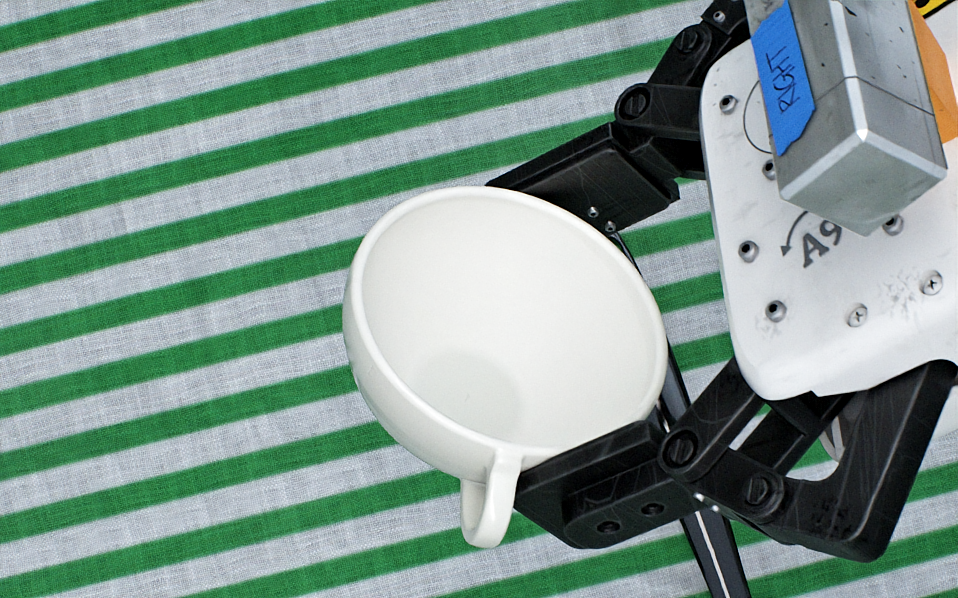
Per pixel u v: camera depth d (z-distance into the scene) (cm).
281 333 88.3
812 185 45.8
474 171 88.9
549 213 59.0
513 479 54.3
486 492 54.3
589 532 54.8
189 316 88.3
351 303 55.3
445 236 59.2
